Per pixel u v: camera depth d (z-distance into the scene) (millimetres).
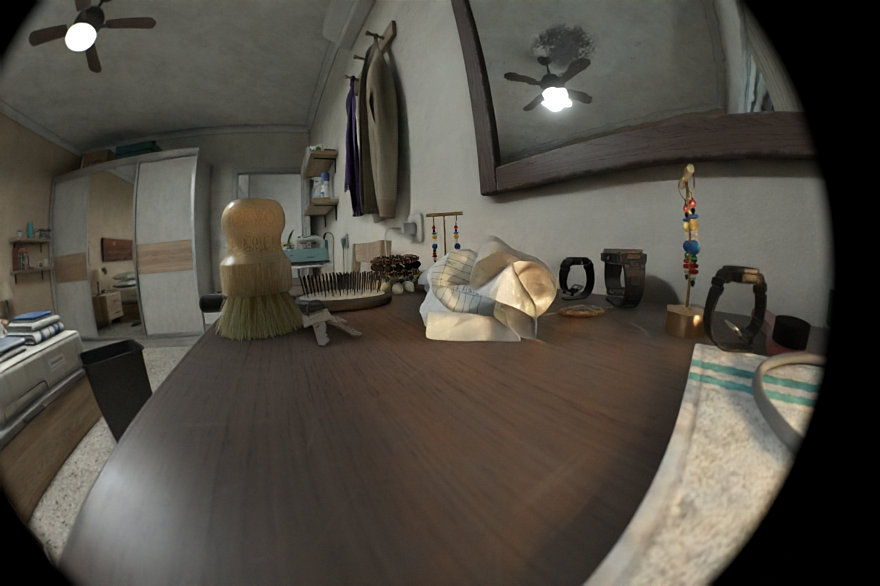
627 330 143
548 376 108
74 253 1523
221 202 2830
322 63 1865
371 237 1119
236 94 2060
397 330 203
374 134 770
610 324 163
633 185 222
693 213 93
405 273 372
